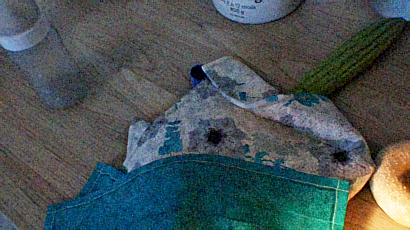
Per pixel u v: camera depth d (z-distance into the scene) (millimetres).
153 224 329
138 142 416
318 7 526
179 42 527
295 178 361
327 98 419
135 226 341
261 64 486
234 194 343
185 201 332
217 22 538
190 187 341
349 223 367
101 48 543
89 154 450
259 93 428
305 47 491
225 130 390
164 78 496
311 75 426
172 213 325
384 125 417
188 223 327
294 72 472
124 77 507
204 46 517
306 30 506
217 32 527
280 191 355
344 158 371
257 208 343
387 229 359
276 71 477
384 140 407
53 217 406
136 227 339
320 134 389
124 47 537
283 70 476
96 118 477
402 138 405
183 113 425
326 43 490
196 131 395
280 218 348
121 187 380
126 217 352
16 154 465
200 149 375
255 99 424
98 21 575
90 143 458
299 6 532
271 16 513
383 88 442
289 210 350
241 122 401
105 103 488
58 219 402
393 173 359
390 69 454
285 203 352
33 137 475
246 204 341
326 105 408
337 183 357
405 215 343
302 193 356
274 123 414
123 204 364
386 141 406
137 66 514
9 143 475
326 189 357
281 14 516
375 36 437
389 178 357
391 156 368
